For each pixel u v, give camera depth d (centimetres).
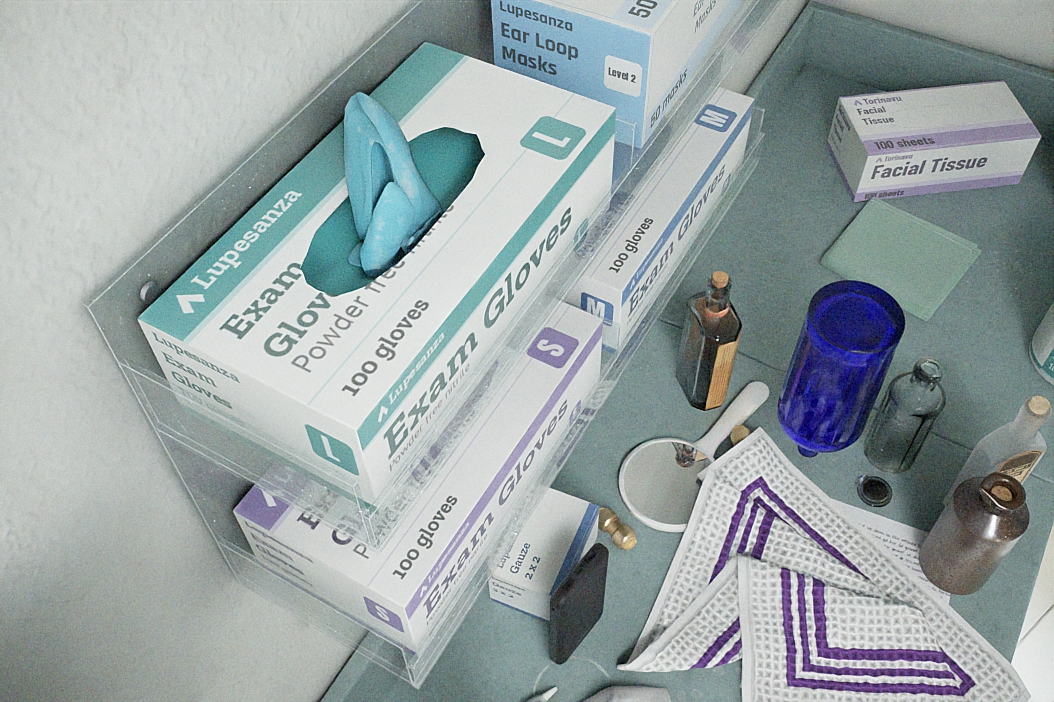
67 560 51.4
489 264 48.8
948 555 99.8
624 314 74.2
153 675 63.0
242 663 73.1
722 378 113.5
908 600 103.1
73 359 46.2
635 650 100.5
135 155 44.7
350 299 47.6
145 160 45.3
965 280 129.7
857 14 148.5
